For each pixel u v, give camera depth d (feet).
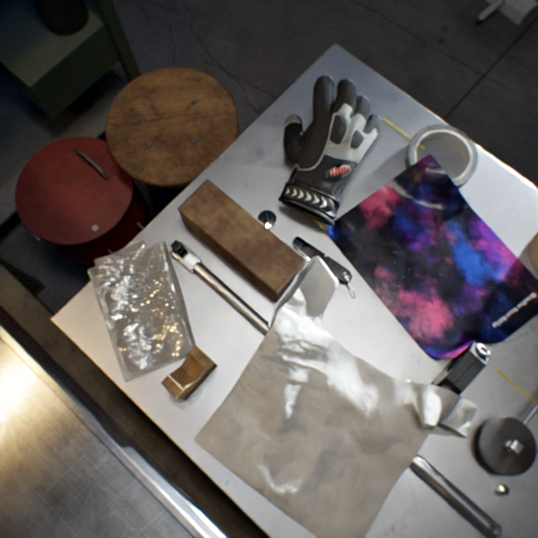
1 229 5.751
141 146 3.872
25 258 5.656
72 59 4.686
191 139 3.883
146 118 3.936
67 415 2.466
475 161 2.757
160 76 4.034
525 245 2.701
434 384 2.406
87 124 5.665
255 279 2.522
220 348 2.576
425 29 6.395
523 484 2.390
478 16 6.437
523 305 2.612
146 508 2.352
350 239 2.718
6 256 5.665
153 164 3.831
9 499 2.369
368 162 2.841
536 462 2.415
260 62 6.295
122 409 4.384
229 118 3.927
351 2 6.517
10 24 4.704
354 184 2.806
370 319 2.606
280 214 2.765
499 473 2.301
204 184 2.566
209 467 2.427
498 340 2.529
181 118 3.932
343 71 2.999
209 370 2.457
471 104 6.103
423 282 2.652
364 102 2.691
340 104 2.609
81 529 2.332
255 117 6.092
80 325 2.616
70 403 2.289
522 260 2.680
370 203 2.771
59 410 2.473
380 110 2.927
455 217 2.744
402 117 2.913
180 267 2.692
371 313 2.614
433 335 2.577
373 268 2.674
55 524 2.339
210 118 3.929
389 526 2.350
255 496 2.390
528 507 2.364
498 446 2.328
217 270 2.685
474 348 2.395
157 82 4.020
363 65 3.008
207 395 2.516
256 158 2.856
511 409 2.481
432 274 2.663
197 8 6.521
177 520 2.337
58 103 4.912
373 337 2.582
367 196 2.787
